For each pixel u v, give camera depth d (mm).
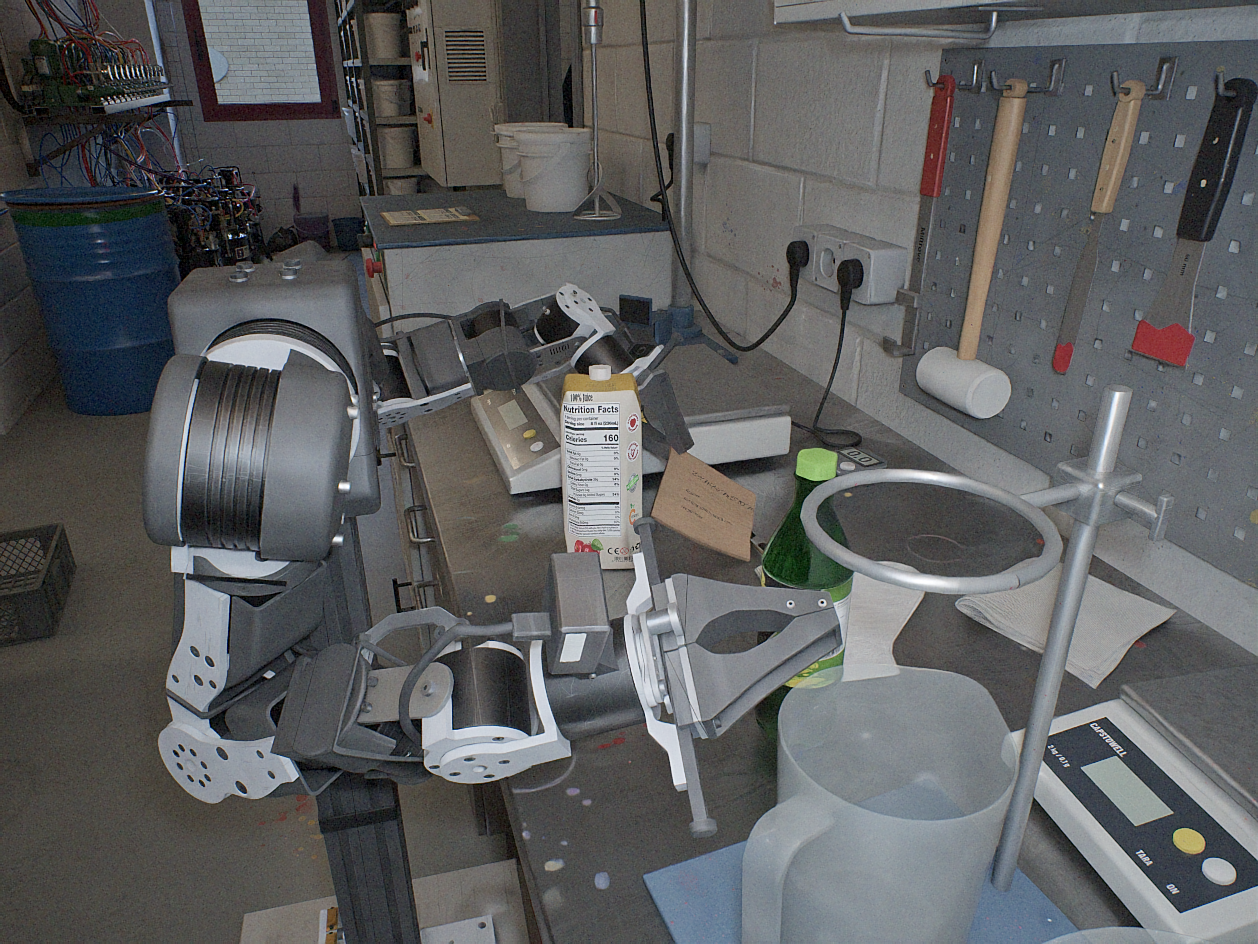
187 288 551
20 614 2307
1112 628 786
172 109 6617
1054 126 919
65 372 3807
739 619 470
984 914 523
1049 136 898
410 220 1884
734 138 1633
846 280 1198
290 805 1809
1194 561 831
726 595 468
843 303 1221
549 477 1036
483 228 1817
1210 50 726
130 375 3809
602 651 408
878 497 1039
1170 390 805
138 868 1670
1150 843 532
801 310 1481
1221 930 482
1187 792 558
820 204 1378
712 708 434
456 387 958
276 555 466
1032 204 932
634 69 2085
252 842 1724
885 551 925
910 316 1084
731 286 1734
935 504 1022
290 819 1775
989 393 950
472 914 1027
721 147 1691
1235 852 516
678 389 1155
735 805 610
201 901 1603
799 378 1433
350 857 777
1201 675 632
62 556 2584
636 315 1672
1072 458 928
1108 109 827
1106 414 410
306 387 454
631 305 1670
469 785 1629
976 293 946
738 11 1549
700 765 645
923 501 1029
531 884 569
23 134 4319
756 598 463
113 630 2379
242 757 531
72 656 2275
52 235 3527
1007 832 521
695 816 414
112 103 4538
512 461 1054
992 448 1077
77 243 3548
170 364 441
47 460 3418
